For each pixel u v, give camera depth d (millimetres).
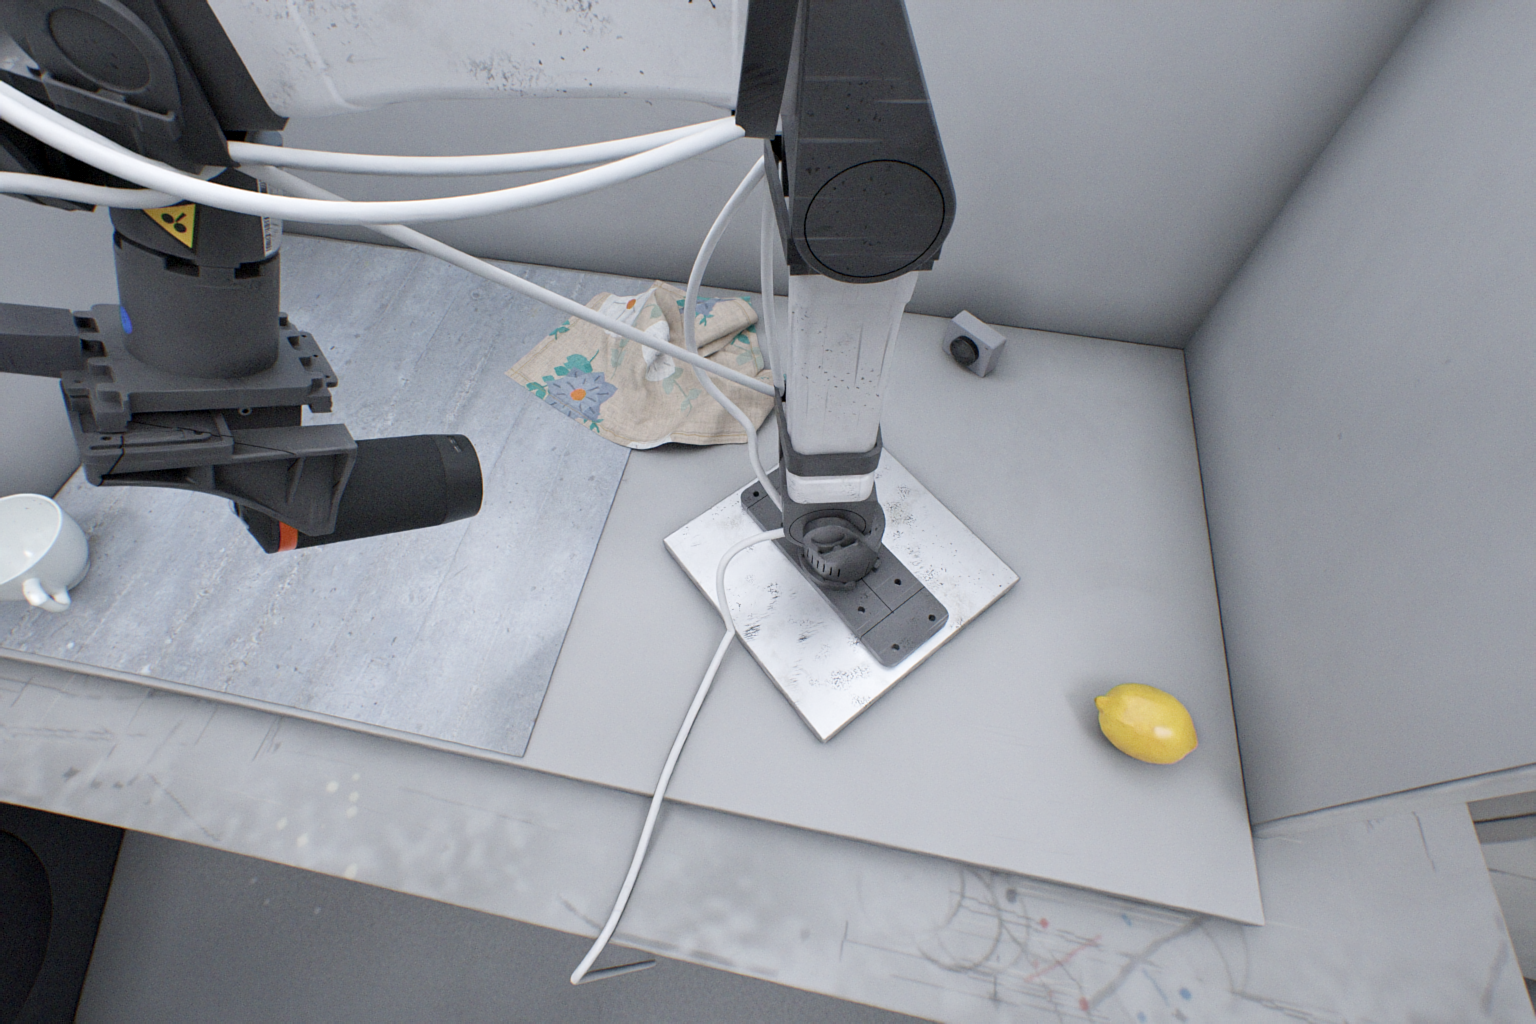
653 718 567
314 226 863
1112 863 508
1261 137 569
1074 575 625
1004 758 547
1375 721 423
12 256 625
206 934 1275
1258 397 601
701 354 748
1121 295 718
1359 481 467
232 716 596
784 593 608
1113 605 610
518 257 839
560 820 551
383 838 546
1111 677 578
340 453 358
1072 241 679
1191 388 727
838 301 331
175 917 1290
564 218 777
